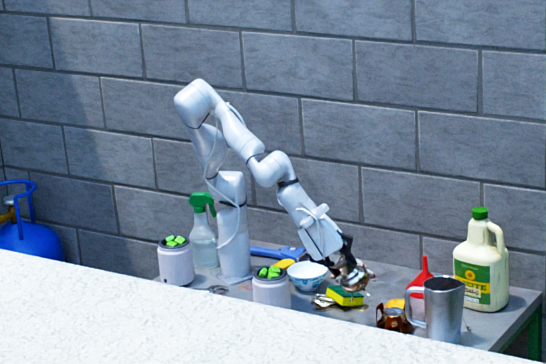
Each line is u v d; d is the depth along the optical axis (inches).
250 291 149.34
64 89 173.57
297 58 151.02
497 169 141.50
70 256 184.15
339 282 149.92
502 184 141.89
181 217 169.74
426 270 144.94
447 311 130.89
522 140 138.64
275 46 152.17
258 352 7.96
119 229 176.94
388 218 151.67
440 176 145.90
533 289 144.23
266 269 141.29
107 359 8.02
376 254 154.44
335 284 149.47
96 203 177.61
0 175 185.12
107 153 173.16
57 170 179.59
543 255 142.10
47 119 177.29
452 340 132.36
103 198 176.53
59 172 179.51
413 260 151.81
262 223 162.52
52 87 174.68
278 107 155.02
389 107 146.49
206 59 158.51
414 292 144.63
